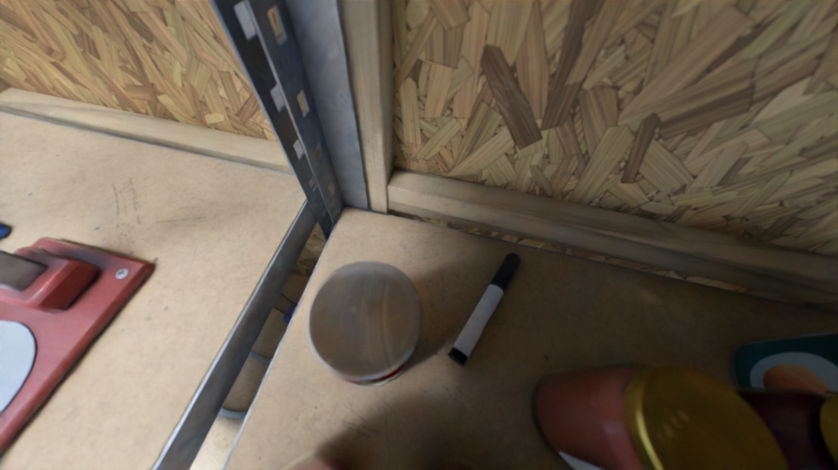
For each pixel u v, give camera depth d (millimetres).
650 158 232
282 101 208
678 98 189
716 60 167
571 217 283
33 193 274
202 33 232
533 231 301
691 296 289
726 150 211
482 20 177
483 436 216
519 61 193
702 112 193
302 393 226
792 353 216
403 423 218
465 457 208
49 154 304
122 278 221
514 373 241
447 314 267
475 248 309
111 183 286
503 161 272
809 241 267
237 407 510
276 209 277
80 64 296
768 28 150
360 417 219
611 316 273
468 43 191
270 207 278
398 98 240
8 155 300
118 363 197
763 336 270
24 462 167
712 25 154
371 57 179
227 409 508
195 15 220
